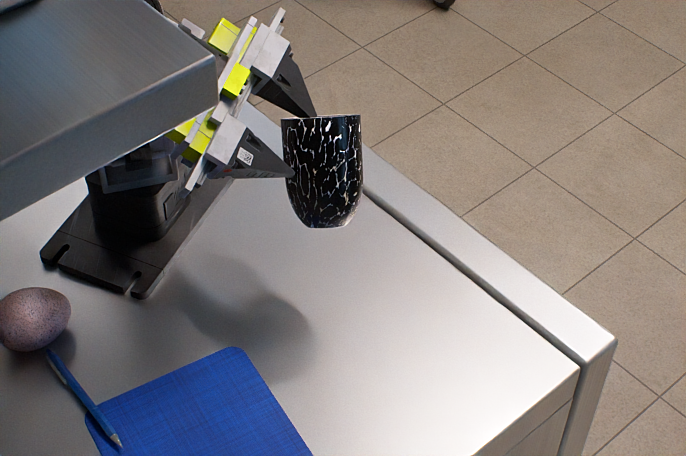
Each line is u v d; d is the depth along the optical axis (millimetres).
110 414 1025
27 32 518
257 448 1003
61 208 1205
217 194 1209
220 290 1130
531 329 1102
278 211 1207
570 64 2910
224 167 944
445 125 2738
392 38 2973
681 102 2813
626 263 2438
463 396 1046
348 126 990
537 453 1132
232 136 947
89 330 1093
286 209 1209
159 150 1072
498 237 2485
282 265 1154
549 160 2658
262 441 1008
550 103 2801
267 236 1182
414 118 2754
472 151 2676
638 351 2274
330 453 1002
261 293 1128
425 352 1081
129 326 1097
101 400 1037
